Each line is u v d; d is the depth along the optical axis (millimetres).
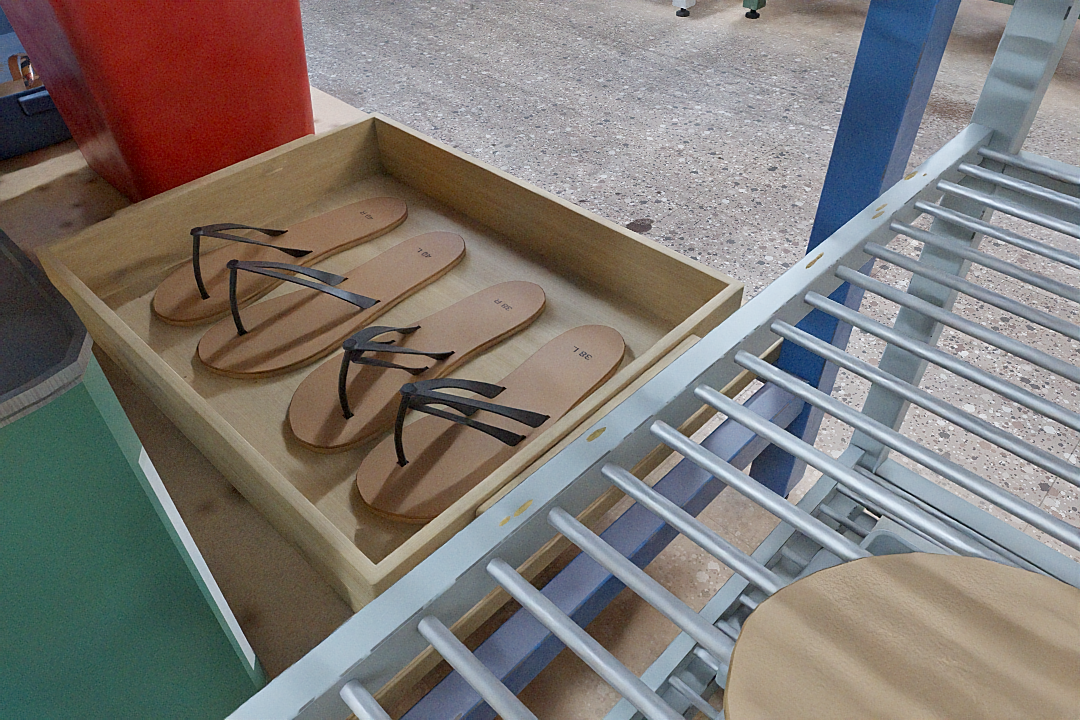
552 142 1365
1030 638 196
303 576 489
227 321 661
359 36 1777
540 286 705
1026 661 191
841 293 582
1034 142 1338
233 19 741
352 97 1523
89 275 685
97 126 756
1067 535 225
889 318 986
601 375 604
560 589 504
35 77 1075
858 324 300
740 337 285
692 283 624
